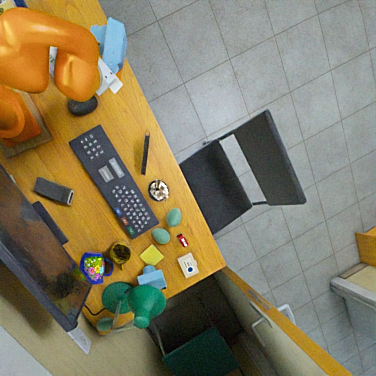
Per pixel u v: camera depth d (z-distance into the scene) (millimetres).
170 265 1117
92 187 943
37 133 834
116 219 1001
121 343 1340
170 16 1387
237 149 1712
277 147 936
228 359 1735
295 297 2253
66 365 805
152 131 923
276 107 1674
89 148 883
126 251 1047
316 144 1820
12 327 674
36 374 666
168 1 1361
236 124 1657
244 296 1126
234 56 1521
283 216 1958
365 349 2714
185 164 1247
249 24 1480
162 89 1499
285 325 792
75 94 500
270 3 1465
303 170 1866
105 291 1074
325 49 1617
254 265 2049
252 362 1910
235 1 1426
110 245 1030
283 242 2036
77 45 444
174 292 1165
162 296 792
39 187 879
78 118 860
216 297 2072
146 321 721
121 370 1163
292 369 1036
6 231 576
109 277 1074
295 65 1611
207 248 1128
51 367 734
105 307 1100
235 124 1655
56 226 947
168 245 1084
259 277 2098
